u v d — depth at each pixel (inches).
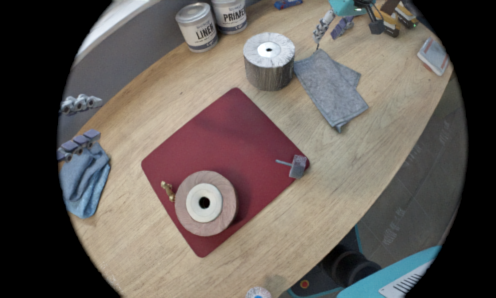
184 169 16.72
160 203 15.87
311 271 33.78
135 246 14.50
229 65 20.70
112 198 16.04
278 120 18.18
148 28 18.56
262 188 15.97
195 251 14.32
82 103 7.44
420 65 20.53
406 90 19.10
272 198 15.67
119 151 17.72
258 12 24.06
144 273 13.65
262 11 24.12
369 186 15.76
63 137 18.41
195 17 17.12
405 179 48.07
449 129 52.72
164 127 18.40
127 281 13.26
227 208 14.07
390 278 9.72
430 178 47.54
